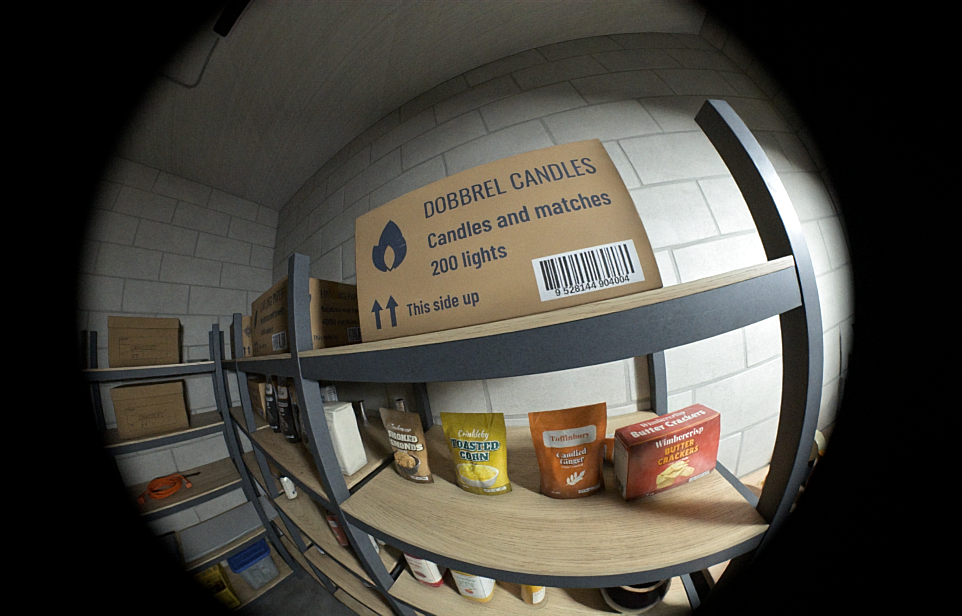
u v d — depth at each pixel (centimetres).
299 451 47.4
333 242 99.3
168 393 40.8
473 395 63.9
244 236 115.4
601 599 14.0
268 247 136.6
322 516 47.8
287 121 74.0
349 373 25.5
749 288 9.0
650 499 17.6
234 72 31.8
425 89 82.9
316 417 31.7
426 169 77.5
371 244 30.8
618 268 19.5
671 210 42.5
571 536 17.2
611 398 47.7
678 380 40.0
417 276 27.4
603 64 47.6
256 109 56.9
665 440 19.2
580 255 21.0
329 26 34.8
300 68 48.6
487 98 68.7
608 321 14.5
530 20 44.8
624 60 43.2
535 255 22.7
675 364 40.9
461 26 48.8
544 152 23.0
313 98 67.8
